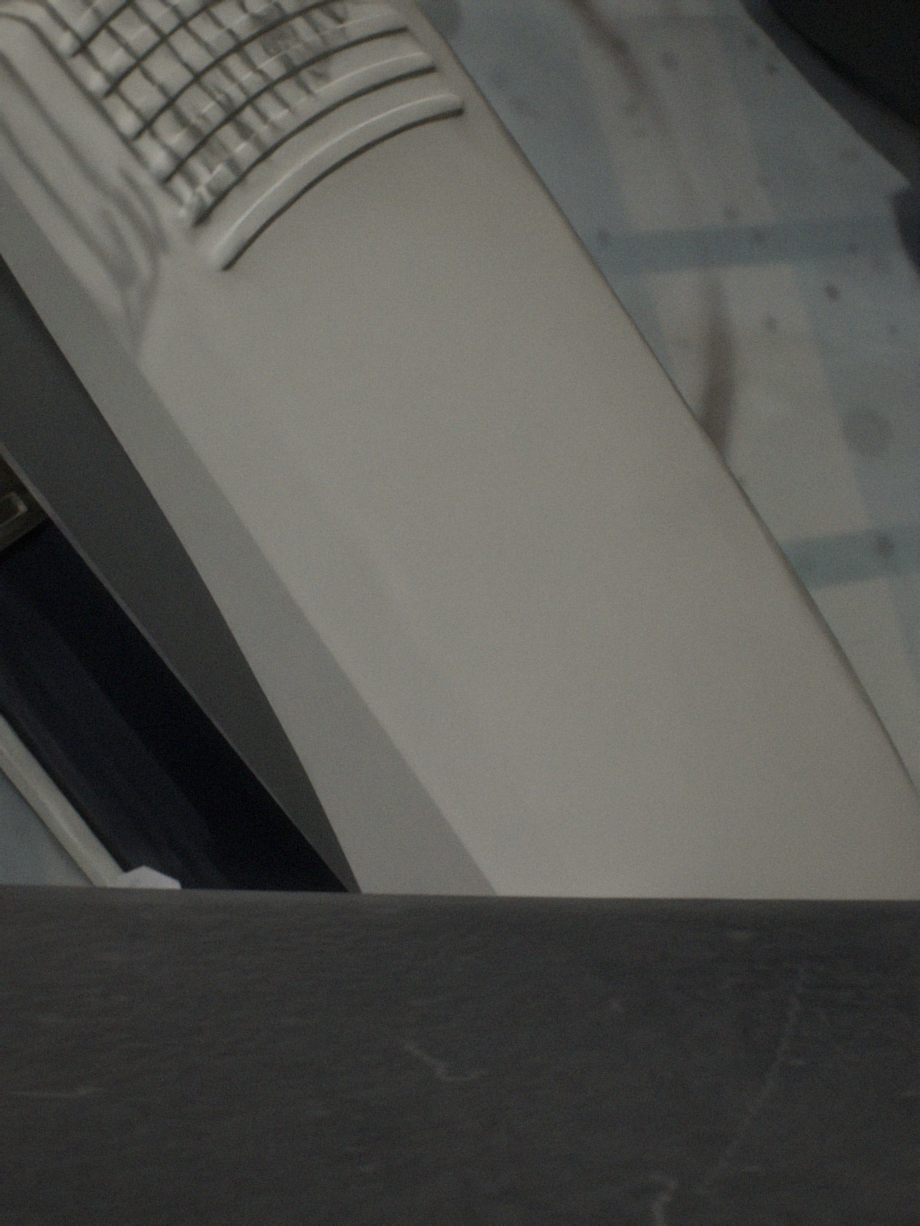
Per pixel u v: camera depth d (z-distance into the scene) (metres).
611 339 0.189
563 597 0.182
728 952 0.058
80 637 0.234
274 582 0.180
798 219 0.290
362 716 0.183
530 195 0.188
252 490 0.177
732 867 0.187
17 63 0.171
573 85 0.283
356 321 0.177
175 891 0.061
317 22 0.180
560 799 0.182
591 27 0.287
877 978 0.056
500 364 0.182
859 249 0.292
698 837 0.186
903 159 0.299
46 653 0.232
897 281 0.293
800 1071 0.051
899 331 0.291
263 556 0.179
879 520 0.282
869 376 0.288
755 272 0.286
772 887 0.188
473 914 0.060
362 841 0.195
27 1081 0.050
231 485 0.178
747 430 0.279
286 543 0.178
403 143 0.181
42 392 0.202
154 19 0.174
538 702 0.181
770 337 0.284
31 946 0.057
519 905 0.061
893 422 0.287
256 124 0.176
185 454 0.179
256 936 0.058
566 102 0.282
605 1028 0.053
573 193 0.279
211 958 0.057
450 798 0.182
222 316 0.174
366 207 0.179
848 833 0.193
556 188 0.278
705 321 0.281
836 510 0.281
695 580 0.188
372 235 0.179
